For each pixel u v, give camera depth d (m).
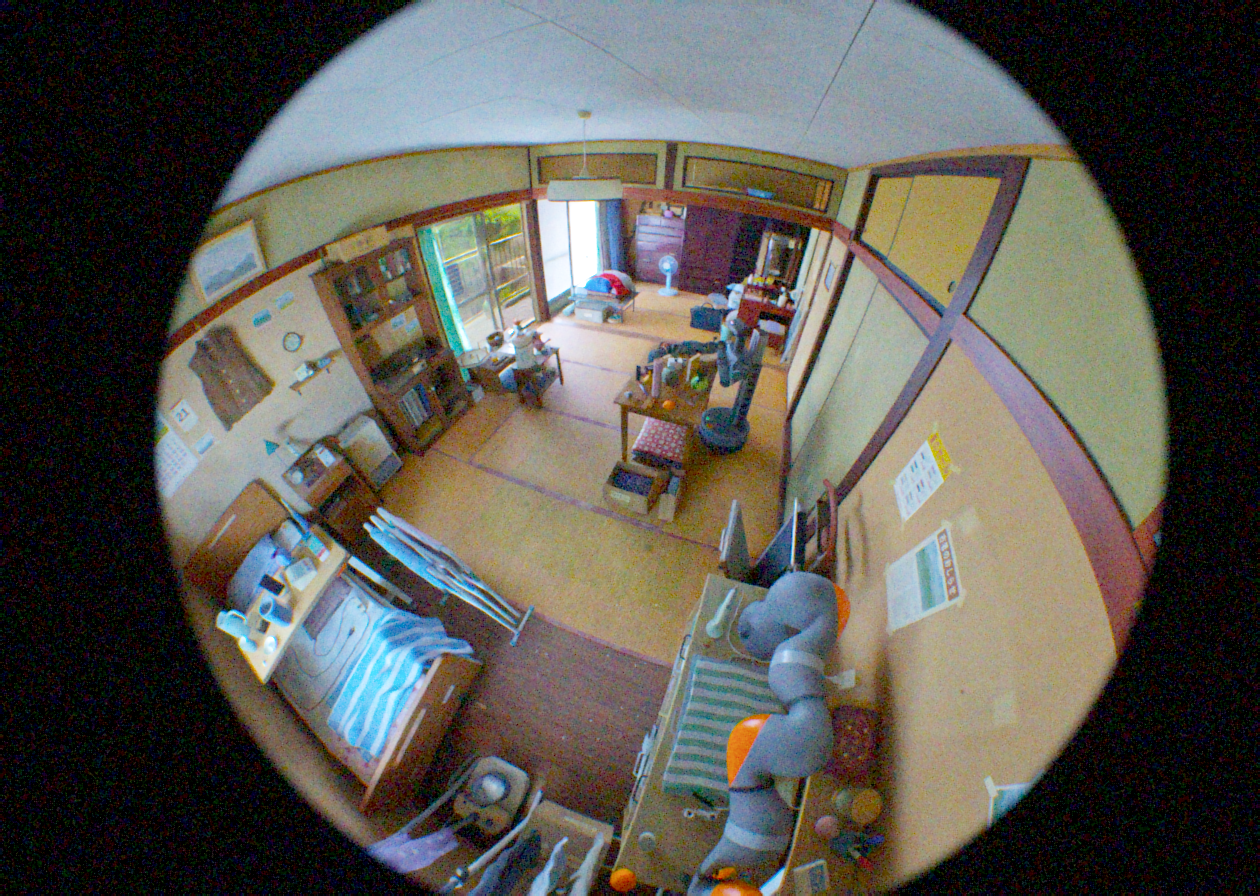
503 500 2.336
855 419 1.483
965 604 0.498
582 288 4.505
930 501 0.745
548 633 1.702
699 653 1.036
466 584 1.181
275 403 1.387
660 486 2.387
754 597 1.197
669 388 2.302
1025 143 0.334
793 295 3.964
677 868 0.510
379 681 0.932
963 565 0.547
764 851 0.327
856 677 0.753
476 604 1.210
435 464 2.512
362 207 1.536
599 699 1.469
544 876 0.373
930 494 0.752
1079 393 0.319
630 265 6.207
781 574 1.340
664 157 2.643
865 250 1.641
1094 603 0.211
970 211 0.659
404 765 0.781
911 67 0.308
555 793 1.080
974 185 0.616
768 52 0.449
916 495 0.820
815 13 0.249
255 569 1.148
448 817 0.861
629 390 2.253
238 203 0.686
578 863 0.686
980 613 0.447
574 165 2.907
